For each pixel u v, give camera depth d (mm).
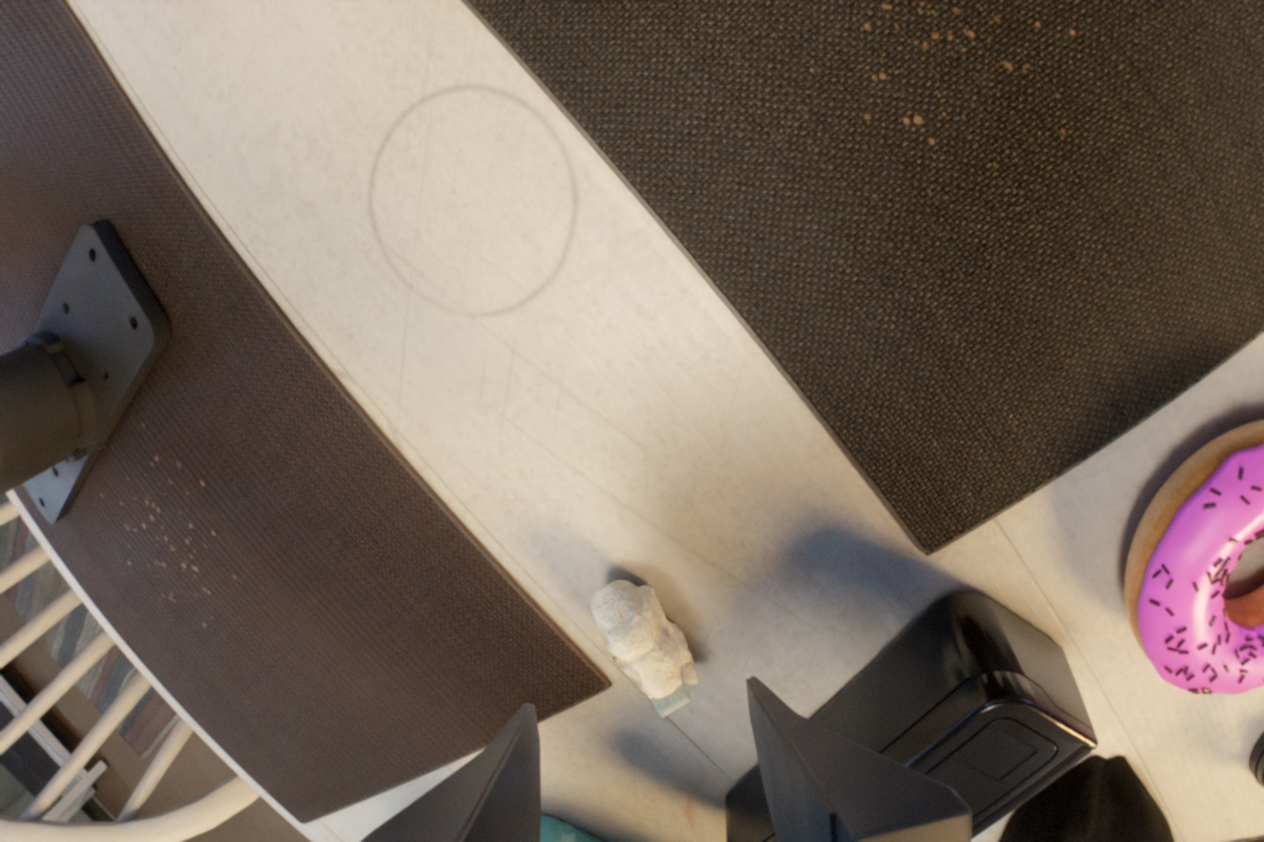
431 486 261
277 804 391
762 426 224
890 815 98
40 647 1890
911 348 203
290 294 243
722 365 219
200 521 298
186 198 235
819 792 110
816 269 200
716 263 206
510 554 266
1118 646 227
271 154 223
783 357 212
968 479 214
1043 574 223
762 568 244
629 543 252
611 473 242
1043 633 231
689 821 305
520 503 255
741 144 191
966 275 191
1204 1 144
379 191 221
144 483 299
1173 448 197
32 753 1901
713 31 181
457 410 246
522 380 236
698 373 222
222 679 345
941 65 171
